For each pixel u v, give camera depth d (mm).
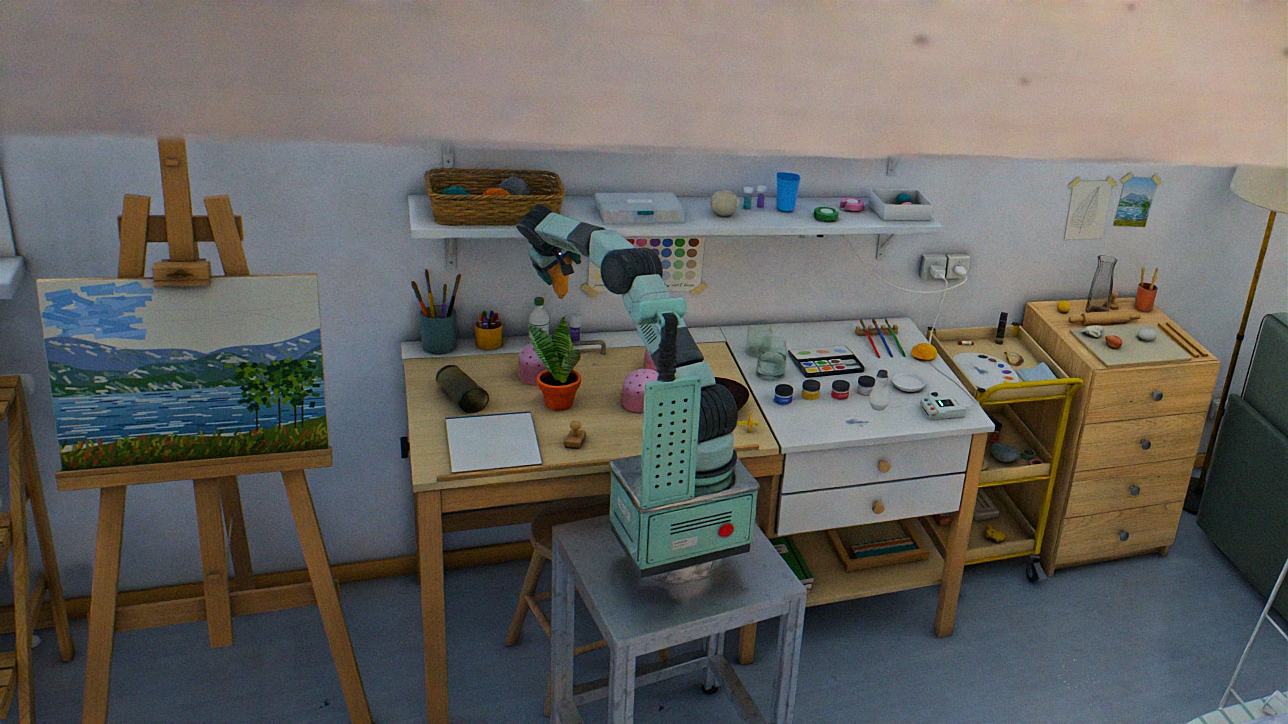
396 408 3226
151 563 3101
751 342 3509
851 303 3759
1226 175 4266
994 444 3874
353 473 3247
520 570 3545
